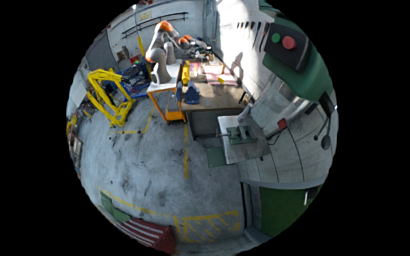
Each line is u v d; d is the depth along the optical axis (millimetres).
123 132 1470
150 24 1999
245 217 690
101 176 789
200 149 1355
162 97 2103
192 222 692
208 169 1175
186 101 701
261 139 401
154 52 618
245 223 614
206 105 690
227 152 366
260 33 355
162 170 1135
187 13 1931
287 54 64
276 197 445
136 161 1166
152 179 1036
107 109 1915
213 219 727
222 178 1096
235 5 335
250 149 372
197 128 1114
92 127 1460
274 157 491
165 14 1725
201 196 947
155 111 1816
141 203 766
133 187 899
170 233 421
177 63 1394
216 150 1295
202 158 1271
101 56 1887
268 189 600
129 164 1115
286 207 254
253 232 364
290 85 95
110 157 1106
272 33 66
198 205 866
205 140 1447
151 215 673
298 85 77
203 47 1225
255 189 829
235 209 803
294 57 54
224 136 413
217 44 1412
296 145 309
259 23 270
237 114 907
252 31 422
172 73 1114
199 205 866
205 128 1139
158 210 756
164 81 924
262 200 630
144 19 1548
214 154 1258
